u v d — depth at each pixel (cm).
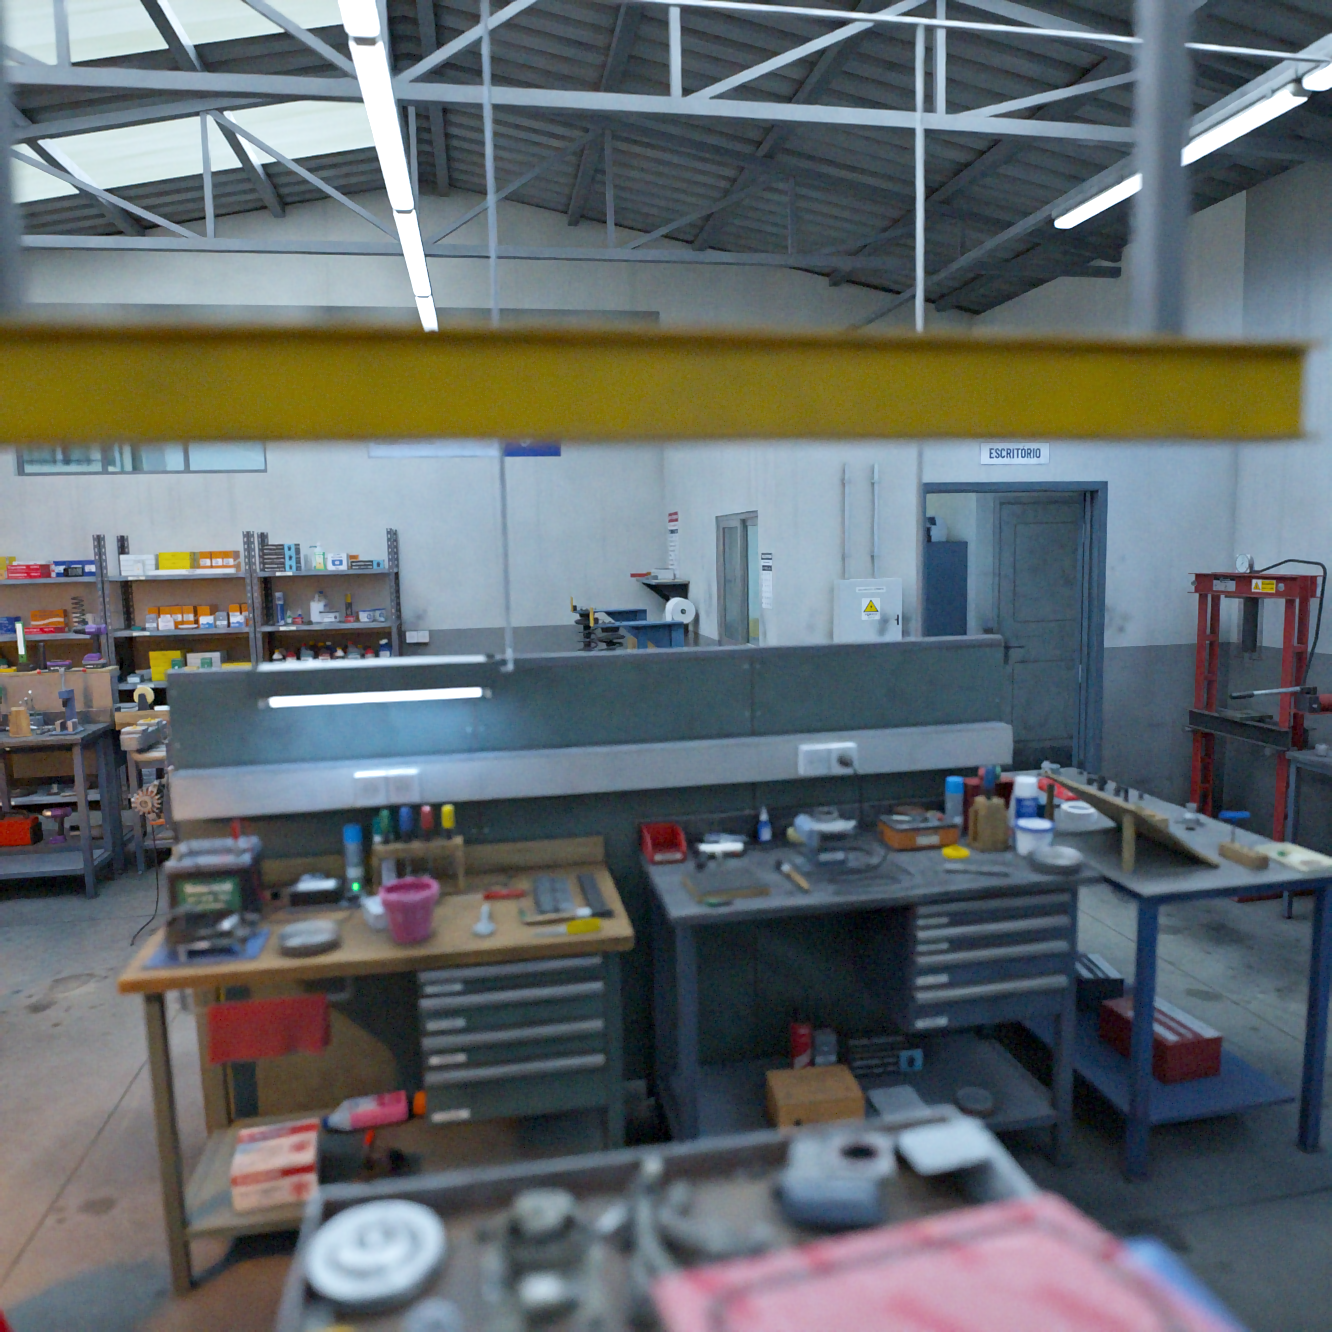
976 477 522.4
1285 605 475.4
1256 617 500.7
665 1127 307.0
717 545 635.5
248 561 708.5
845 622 507.2
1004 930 267.0
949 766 310.2
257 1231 241.7
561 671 294.4
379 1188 138.6
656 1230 134.1
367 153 673.7
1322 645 498.5
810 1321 94.9
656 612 815.9
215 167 642.8
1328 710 470.5
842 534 512.3
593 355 124.5
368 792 273.7
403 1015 297.2
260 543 752.9
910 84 500.3
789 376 129.4
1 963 443.0
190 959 232.5
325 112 600.8
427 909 241.8
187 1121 315.8
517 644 798.0
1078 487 532.9
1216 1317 94.6
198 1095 331.2
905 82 499.2
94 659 557.9
